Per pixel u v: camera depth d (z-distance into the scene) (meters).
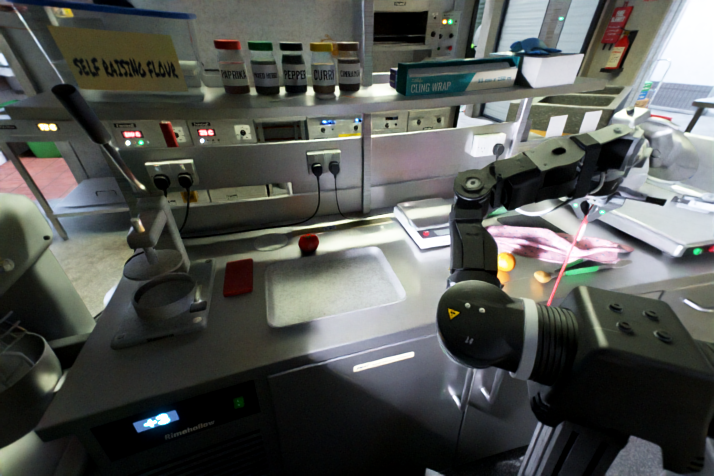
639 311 0.411
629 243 1.145
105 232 2.906
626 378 0.374
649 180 1.354
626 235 1.186
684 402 0.367
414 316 0.852
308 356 0.765
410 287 0.946
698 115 2.827
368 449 1.051
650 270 1.028
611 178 0.580
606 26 4.013
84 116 0.624
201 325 0.811
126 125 2.476
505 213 1.321
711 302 1.123
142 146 2.564
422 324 0.830
